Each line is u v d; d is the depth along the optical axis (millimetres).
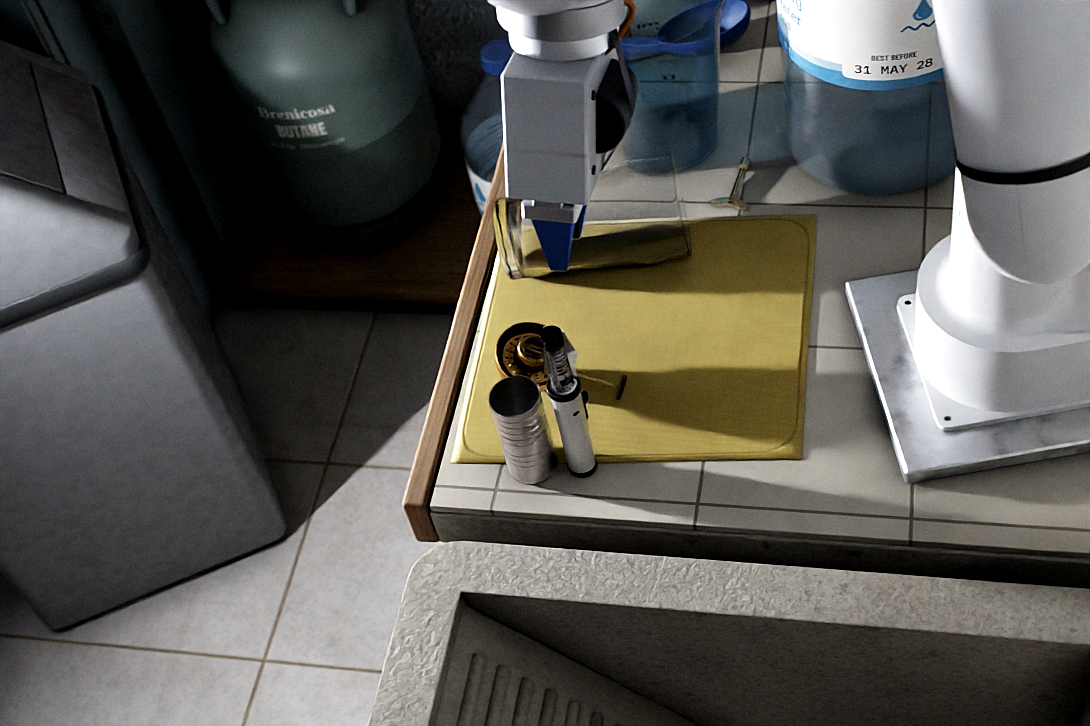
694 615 1093
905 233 1278
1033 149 826
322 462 2358
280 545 2272
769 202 1323
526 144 938
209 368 2037
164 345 1909
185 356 1939
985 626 1047
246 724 2096
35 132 1804
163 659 2179
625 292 1282
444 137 2699
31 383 1872
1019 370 1091
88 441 1976
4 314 1776
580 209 978
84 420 1948
